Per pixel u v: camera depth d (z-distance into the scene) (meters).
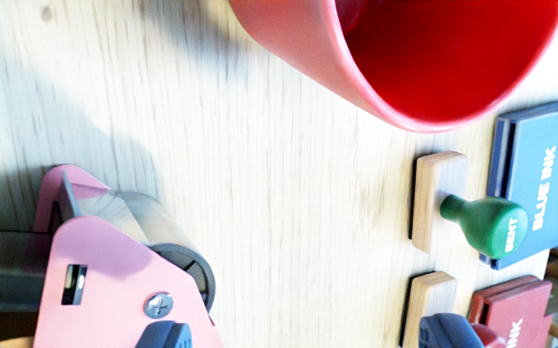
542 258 0.401
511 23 0.174
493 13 0.180
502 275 0.378
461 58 0.182
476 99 0.164
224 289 0.248
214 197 0.228
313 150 0.249
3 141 0.177
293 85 0.231
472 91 0.168
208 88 0.210
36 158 0.184
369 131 0.264
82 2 0.176
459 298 0.358
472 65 0.177
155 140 0.206
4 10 0.165
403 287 0.321
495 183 0.324
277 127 0.234
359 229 0.283
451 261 0.339
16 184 0.184
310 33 0.132
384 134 0.270
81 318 0.149
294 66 0.174
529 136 0.307
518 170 0.313
